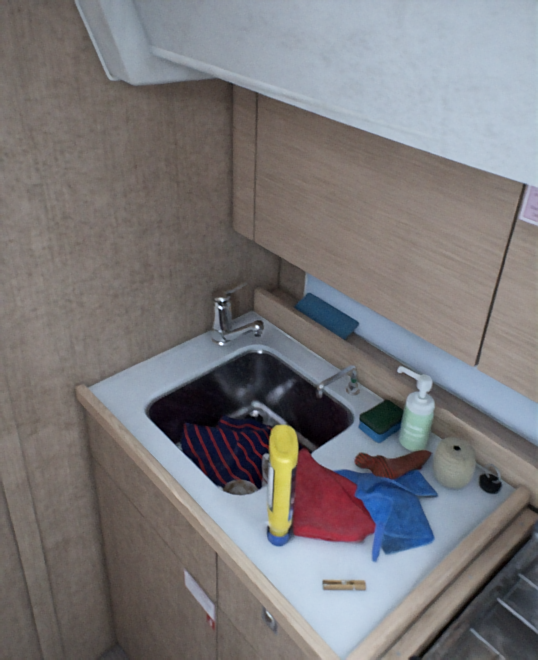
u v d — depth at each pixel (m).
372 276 1.244
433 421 1.354
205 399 1.553
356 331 1.592
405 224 1.142
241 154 1.428
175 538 1.292
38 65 1.092
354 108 0.795
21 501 1.446
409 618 1.016
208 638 1.329
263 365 1.620
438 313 1.151
